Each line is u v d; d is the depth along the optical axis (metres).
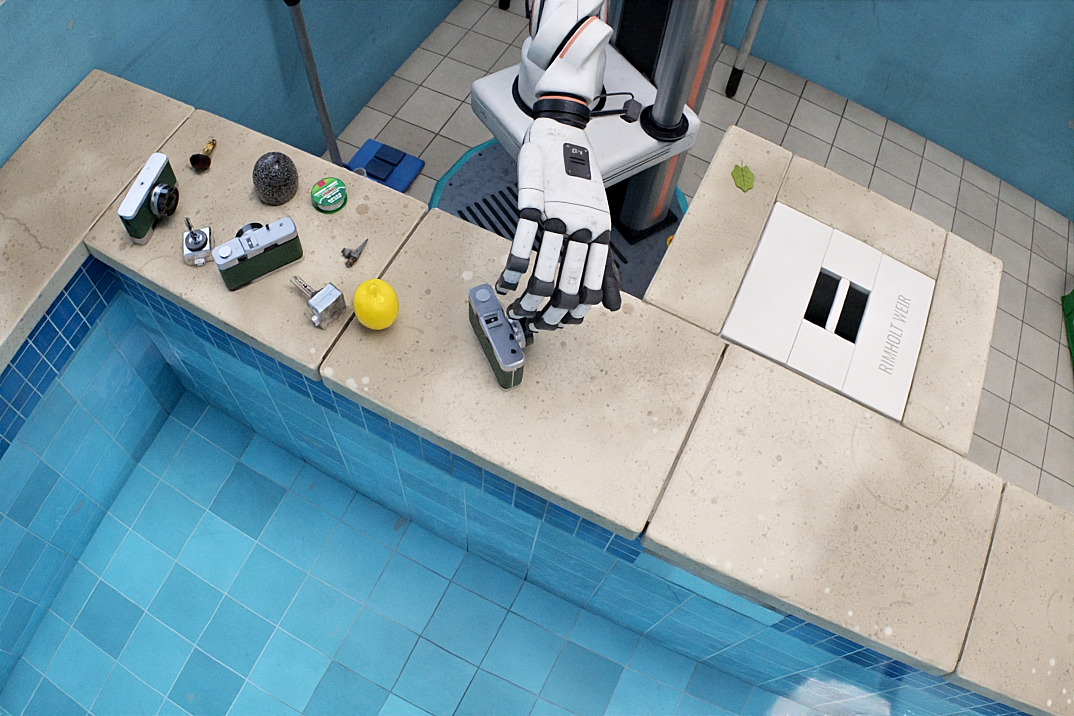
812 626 1.034
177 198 1.096
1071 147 2.192
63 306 1.140
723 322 1.108
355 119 2.324
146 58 1.385
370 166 2.187
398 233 1.127
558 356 1.059
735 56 2.580
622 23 1.466
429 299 1.083
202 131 1.193
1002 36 2.037
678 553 0.961
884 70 2.373
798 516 0.983
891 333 1.118
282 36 1.783
